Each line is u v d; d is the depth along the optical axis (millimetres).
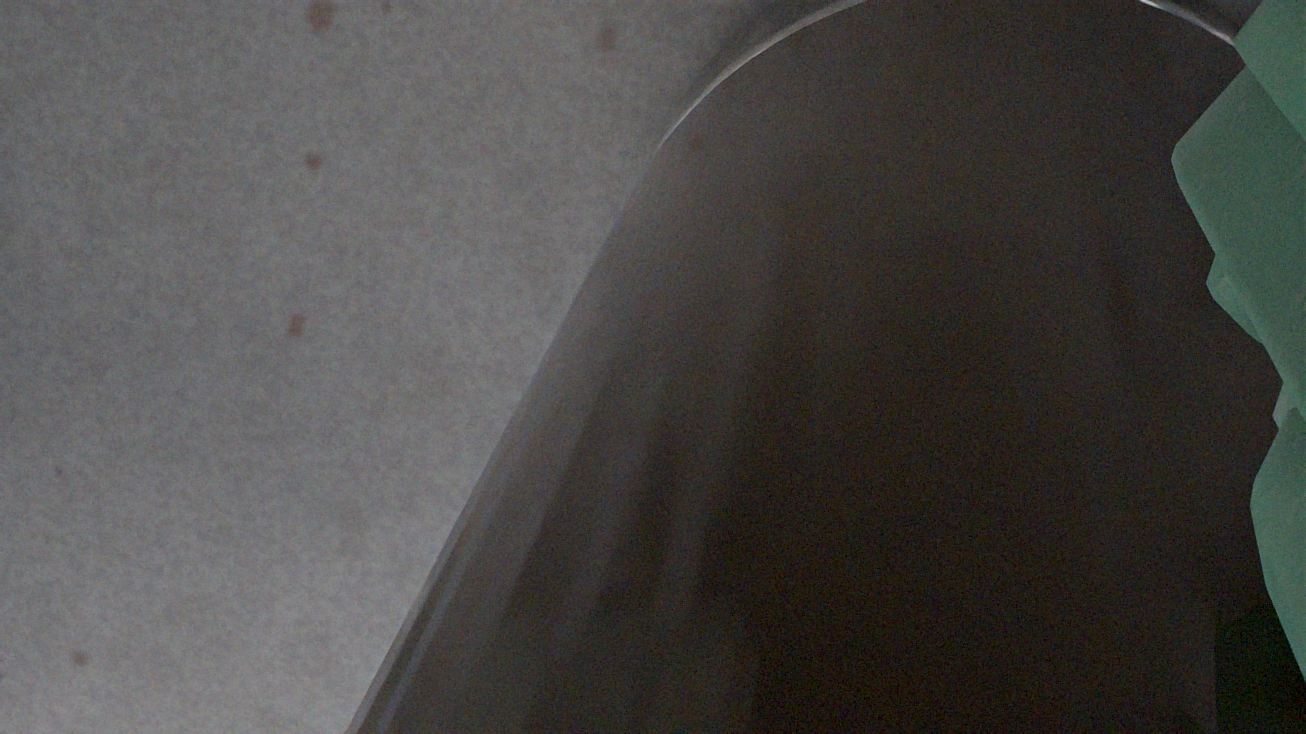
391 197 202
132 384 209
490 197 201
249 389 208
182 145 202
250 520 212
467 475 209
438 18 197
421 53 198
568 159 200
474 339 205
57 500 213
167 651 216
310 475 210
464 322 205
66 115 202
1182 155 65
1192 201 62
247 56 199
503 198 201
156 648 216
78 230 205
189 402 209
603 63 197
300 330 206
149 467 211
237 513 212
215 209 203
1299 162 57
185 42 199
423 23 197
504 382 206
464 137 200
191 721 218
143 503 212
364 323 205
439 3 196
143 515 212
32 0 199
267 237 204
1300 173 56
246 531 212
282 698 217
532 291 203
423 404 207
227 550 213
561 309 204
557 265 202
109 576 215
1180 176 63
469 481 209
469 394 207
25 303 207
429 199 202
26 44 200
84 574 215
